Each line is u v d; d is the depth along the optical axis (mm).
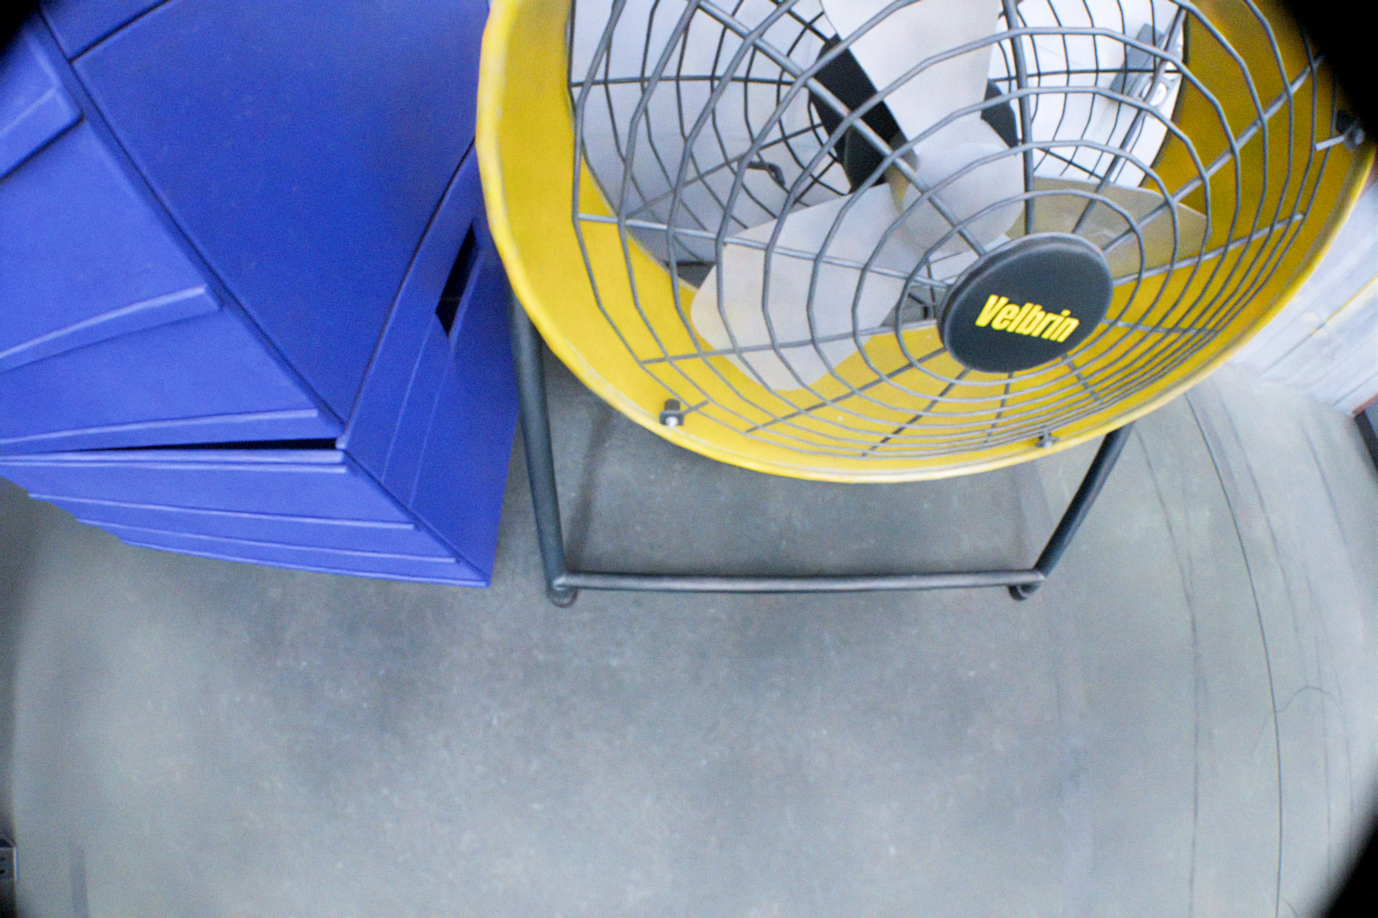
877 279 302
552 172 258
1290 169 87
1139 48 78
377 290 233
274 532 346
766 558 509
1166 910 303
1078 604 487
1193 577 499
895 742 429
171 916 284
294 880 338
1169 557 513
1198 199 207
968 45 100
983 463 391
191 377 158
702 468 550
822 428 437
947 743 427
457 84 284
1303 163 103
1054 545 428
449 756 414
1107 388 253
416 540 340
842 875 374
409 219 257
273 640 447
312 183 162
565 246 282
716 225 629
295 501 277
